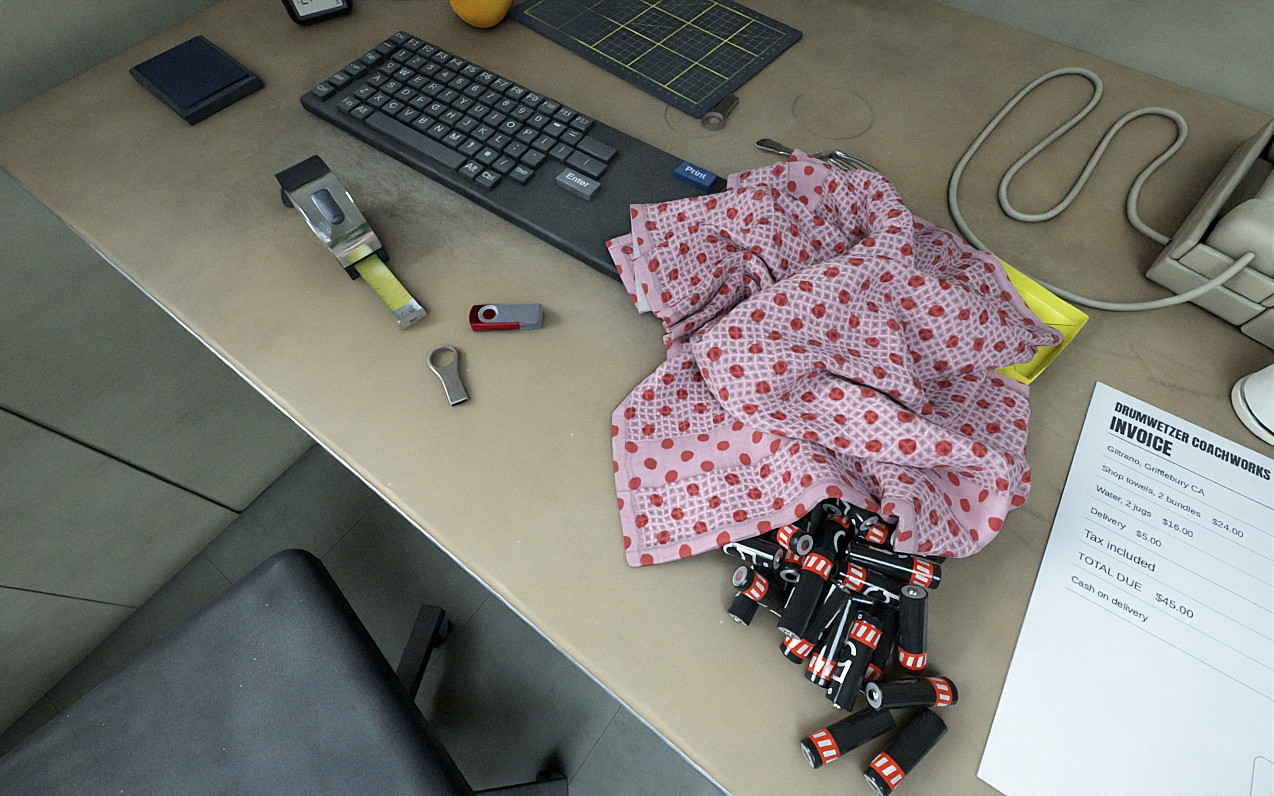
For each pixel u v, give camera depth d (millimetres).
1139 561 339
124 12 593
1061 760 292
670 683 311
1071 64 567
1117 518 351
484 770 911
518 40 594
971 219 470
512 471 370
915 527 294
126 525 921
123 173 505
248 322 428
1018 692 307
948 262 440
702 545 330
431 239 465
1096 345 412
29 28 545
